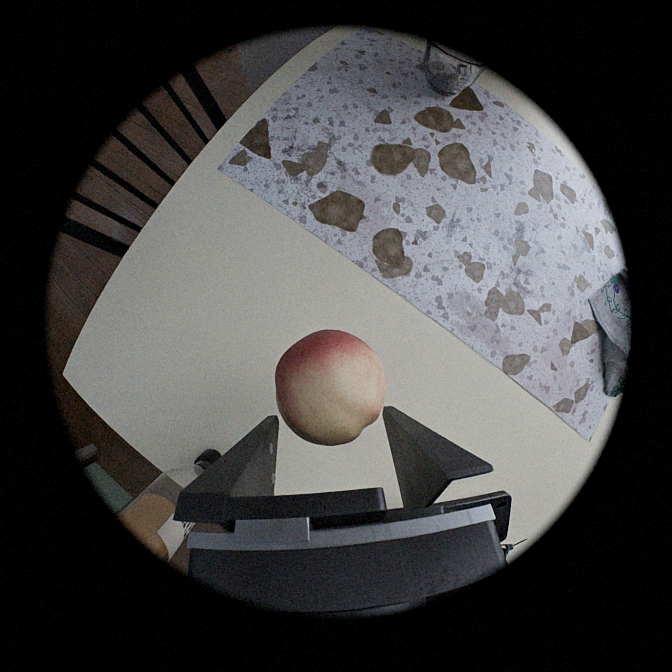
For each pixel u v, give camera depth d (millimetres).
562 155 309
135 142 1039
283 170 296
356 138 300
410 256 297
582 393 298
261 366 288
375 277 294
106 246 454
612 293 303
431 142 303
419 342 294
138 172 1034
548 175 307
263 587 60
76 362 281
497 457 292
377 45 307
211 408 285
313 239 295
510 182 304
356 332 292
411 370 293
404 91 304
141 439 281
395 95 304
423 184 300
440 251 298
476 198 302
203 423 284
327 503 76
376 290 295
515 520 290
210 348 287
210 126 1051
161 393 283
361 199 297
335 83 302
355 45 306
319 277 293
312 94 300
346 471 287
